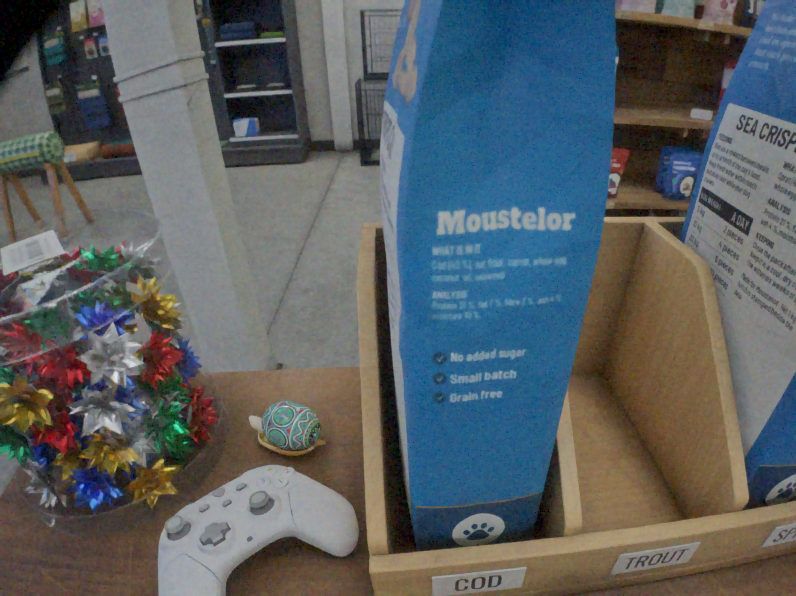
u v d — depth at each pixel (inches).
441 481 10.26
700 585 12.65
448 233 6.82
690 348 13.41
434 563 10.70
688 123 66.16
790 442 11.27
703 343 12.77
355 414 18.28
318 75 155.26
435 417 8.99
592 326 18.08
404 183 6.36
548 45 5.87
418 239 6.80
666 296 14.52
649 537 11.25
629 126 80.59
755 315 11.64
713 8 57.71
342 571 13.05
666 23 57.53
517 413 9.22
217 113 157.94
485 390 8.71
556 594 12.41
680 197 75.16
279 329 72.77
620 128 80.72
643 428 16.45
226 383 19.68
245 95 144.26
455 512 11.04
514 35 6.06
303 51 149.95
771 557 13.25
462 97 5.95
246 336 53.87
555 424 9.78
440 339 7.87
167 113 38.46
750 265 11.73
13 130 149.35
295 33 141.72
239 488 13.31
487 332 7.88
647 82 76.01
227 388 19.41
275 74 152.47
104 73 143.69
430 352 8.03
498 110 6.43
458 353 8.06
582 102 6.06
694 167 72.61
